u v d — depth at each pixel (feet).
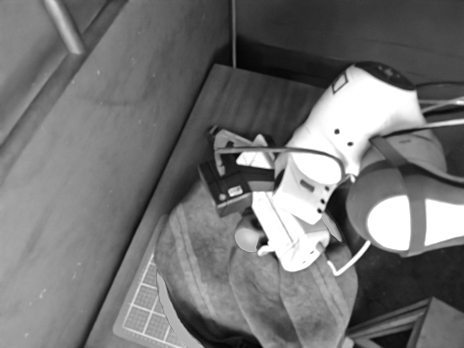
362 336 4.178
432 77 4.398
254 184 1.424
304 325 2.139
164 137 3.314
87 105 2.024
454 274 5.407
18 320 1.908
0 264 1.672
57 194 1.968
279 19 4.298
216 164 1.358
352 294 2.203
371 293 5.296
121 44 2.196
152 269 2.739
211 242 2.500
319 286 2.186
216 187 1.352
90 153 2.184
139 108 2.666
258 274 2.382
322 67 4.758
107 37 2.034
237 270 2.349
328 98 1.328
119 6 1.598
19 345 1.970
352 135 1.298
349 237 2.850
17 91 1.506
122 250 3.047
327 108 1.323
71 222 2.176
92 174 2.269
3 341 1.827
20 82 1.508
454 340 2.500
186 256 2.375
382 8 3.816
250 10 4.299
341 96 1.275
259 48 4.773
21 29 1.437
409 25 3.896
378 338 5.001
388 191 1.077
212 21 3.765
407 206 1.057
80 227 2.293
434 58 4.155
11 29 1.390
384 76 1.206
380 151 1.200
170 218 2.434
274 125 3.381
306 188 1.414
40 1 1.492
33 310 2.020
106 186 2.488
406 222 1.072
